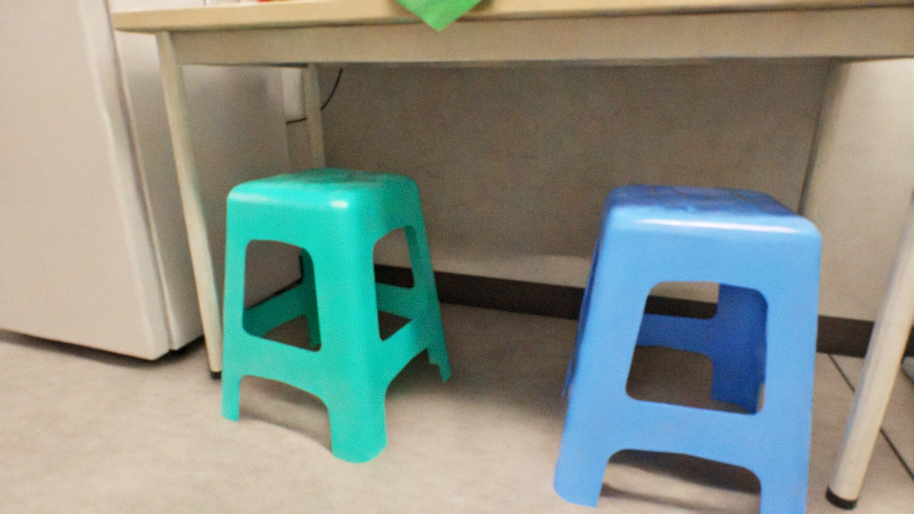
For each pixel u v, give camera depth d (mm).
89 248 1143
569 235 1419
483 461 937
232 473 909
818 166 1102
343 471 914
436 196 1507
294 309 1229
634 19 725
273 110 1492
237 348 1004
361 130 1518
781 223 699
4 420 1052
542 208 1420
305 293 1252
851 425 799
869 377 766
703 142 1248
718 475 904
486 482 888
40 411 1080
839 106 1061
